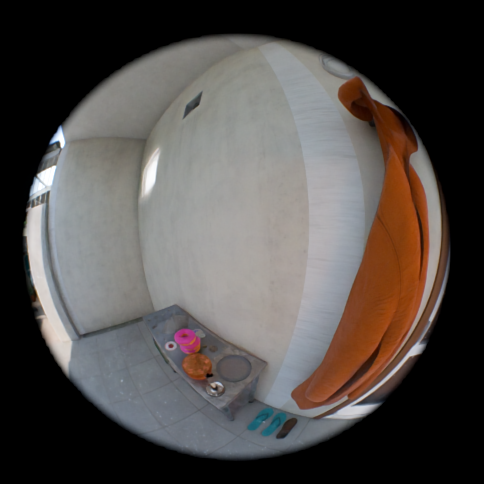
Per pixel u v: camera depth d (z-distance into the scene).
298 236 0.331
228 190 0.455
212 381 0.279
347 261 0.253
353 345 0.150
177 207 0.705
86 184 0.811
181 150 0.632
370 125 0.107
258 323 0.459
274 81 0.215
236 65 0.246
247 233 0.433
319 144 0.236
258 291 0.439
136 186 1.455
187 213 0.641
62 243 0.617
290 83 0.187
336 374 0.151
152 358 0.927
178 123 0.651
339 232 0.260
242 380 0.358
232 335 0.574
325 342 0.293
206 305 0.663
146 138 1.305
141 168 1.386
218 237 0.521
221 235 0.509
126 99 0.379
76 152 0.457
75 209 0.750
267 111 0.290
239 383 0.343
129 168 1.291
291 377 0.379
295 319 0.361
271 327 0.424
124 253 1.447
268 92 0.254
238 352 0.523
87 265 0.975
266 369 0.468
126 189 1.343
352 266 0.245
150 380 0.632
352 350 0.146
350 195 0.224
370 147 0.143
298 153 0.281
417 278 0.058
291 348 0.376
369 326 0.132
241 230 0.447
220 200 0.486
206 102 0.450
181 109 0.623
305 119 0.230
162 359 0.957
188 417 0.347
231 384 0.338
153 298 1.609
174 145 0.690
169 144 0.743
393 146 0.065
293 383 0.372
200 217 0.576
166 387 0.616
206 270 0.605
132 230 1.521
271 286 0.405
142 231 1.396
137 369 0.699
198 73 0.405
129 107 0.527
